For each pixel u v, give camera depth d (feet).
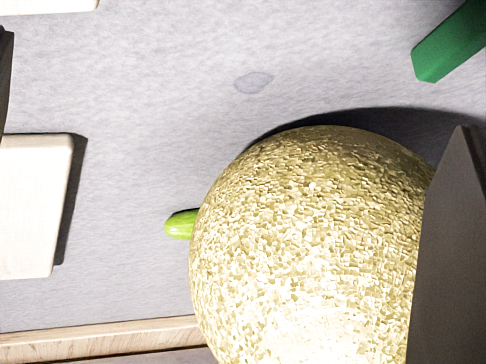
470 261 0.306
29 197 1.536
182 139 1.503
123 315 2.516
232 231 1.315
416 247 1.232
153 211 1.795
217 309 1.319
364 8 1.204
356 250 1.216
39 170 1.440
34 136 1.392
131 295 2.339
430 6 1.224
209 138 1.514
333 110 1.483
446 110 1.549
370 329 1.198
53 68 1.231
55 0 1.019
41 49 1.182
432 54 1.270
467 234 0.311
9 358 2.628
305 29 1.232
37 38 1.157
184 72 1.294
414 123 1.580
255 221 1.290
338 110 1.486
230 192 1.370
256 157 1.394
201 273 1.363
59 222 1.676
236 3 1.149
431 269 0.339
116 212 1.770
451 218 0.329
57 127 1.396
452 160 0.340
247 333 1.272
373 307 1.198
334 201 1.256
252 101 1.410
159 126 1.445
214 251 1.336
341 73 1.367
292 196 1.281
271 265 1.247
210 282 1.333
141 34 1.184
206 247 1.362
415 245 1.233
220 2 1.141
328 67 1.343
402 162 1.340
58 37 1.162
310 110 1.471
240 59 1.283
